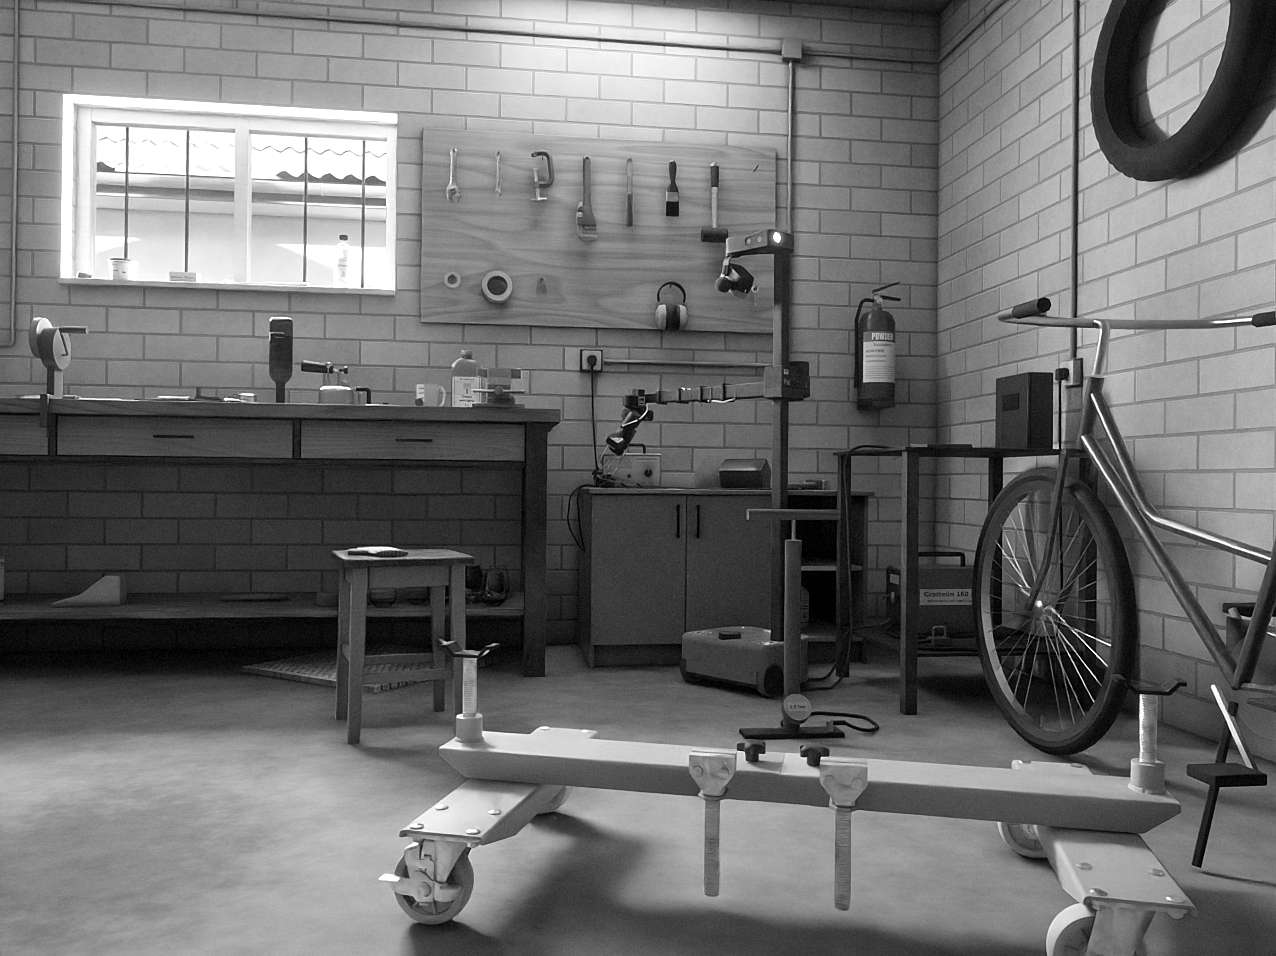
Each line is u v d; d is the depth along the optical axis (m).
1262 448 2.364
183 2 3.720
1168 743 2.498
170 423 3.117
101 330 3.676
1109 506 2.953
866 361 3.939
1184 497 2.631
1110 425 2.155
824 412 4.061
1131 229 2.864
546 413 3.231
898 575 3.169
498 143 3.863
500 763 1.622
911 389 4.113
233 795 2.015
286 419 3.223
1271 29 2.286
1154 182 2.765
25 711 2.715
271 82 3.763
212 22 3.734
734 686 3.144
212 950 1.353
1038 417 3.013
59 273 3.657
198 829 1.818
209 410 3.086
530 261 3.879
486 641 3.868
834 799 1.450
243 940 1.384
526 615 3.259
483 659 3.461
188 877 1.600
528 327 3.895
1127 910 1.210
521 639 3.763
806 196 4.053
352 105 3.804
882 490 4.094
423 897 1.421
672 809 1.956
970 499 3.821
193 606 3.250
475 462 3.248
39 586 3.644
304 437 3.173
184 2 3.720
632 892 1.559
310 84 3.783
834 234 4.069
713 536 3.474
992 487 3.392
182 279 3.728
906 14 4.115
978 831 1.849
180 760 2.260
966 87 3.890
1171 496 2.682
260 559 3.752
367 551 2.527
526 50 3.897
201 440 3.129
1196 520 2.585
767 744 2.450
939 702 2.943
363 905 1.501
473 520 3.863
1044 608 2.404
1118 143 2.761
